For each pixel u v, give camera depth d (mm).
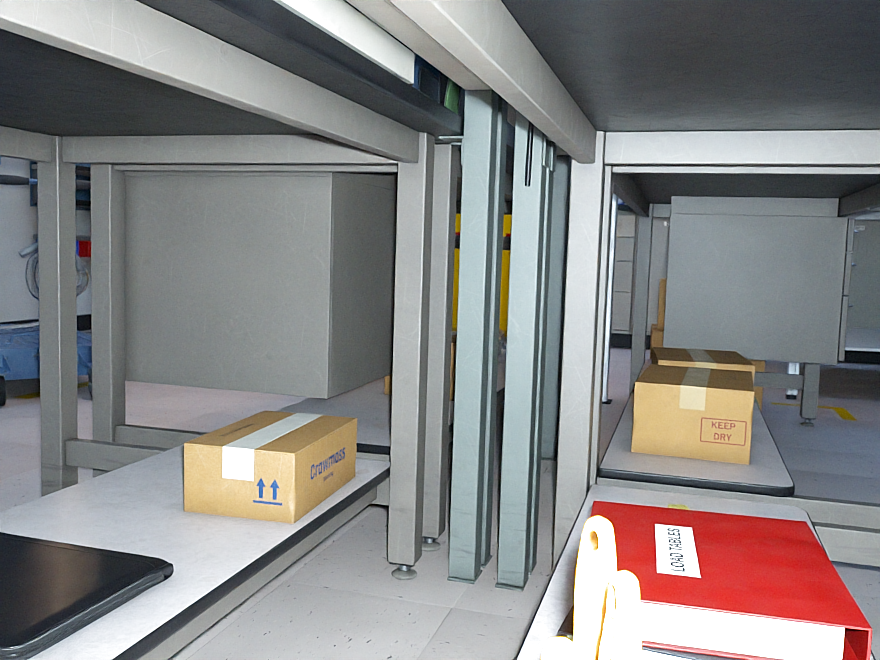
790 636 712
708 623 727
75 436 1698
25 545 975
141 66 694
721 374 1778
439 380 1581
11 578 879
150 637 817
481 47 598
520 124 1383
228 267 1750
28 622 781
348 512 1359
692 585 769
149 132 1516
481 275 1423
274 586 1431
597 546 478
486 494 1536
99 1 639
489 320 1470
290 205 1698
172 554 1028
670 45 772
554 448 2358
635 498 1330
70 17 611
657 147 1301
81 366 3124
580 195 1329
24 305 4825
